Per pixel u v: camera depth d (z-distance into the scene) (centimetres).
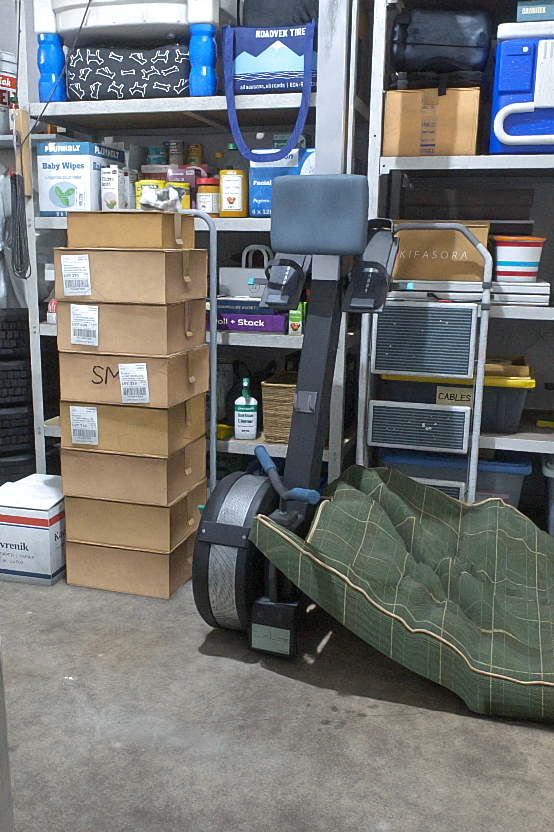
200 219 296.0
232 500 229.0
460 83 264.6
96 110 298.9
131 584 268.8
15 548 274.8
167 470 257.6
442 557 228.1
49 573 273.5
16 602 261.9
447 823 164.1
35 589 272.0
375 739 191.9
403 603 207.0
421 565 224.3
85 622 248.8
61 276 253.1
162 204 260.1
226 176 291.8
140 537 264.3
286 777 177.5
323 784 175.4
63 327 256.8
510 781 177.5
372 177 275.3
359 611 205.8
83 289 251.3
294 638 222.3
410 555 229.5
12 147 381.0
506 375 285.2
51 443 360.7
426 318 273.4
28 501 274.9
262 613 223.6
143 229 249.0
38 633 241.3
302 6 276.7
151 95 295.6
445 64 268.4
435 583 219.4
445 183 326.9
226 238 364.6
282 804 168.9
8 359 343.1
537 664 204.0
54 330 322.7
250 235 361.1
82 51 299.3
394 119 271.4
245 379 309.9
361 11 301.1
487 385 282.4
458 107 264.9
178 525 268.7
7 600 263.2
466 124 265.3
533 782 177.3
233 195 292.6
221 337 303.1
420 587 214.9
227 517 244.6
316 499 199.3
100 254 247.5
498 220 289.9
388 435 284.0
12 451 349.3
